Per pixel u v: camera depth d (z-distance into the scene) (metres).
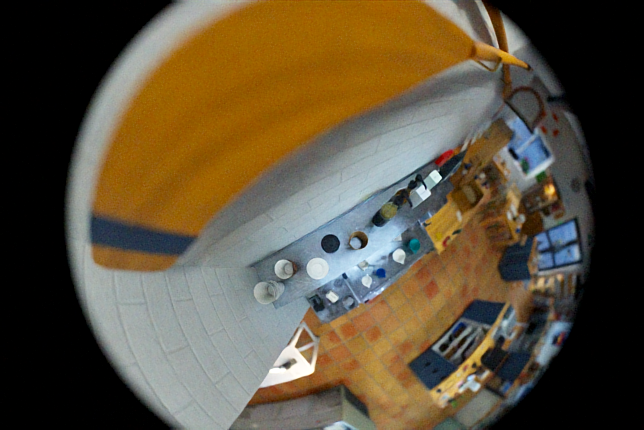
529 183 1.616
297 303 1.024
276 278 0.682
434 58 0.082
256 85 0.062
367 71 0.085
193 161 0.075
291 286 0.670
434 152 0.737
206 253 0.332
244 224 0.339
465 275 2.049
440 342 1.578
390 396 1.322
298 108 0.093
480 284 1.949
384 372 1.559
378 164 0.475
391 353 1.691
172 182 0.073
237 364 0.240
